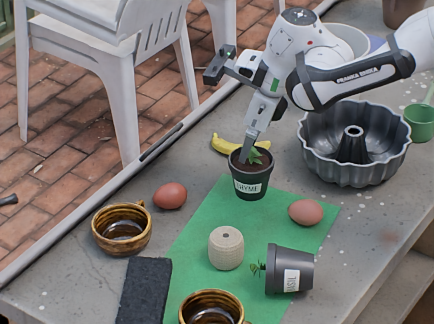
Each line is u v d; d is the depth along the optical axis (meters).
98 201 2.216
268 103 2.098
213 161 2.414
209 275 2.111
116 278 2.110
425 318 2.869
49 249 2.181
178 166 2.400
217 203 2.290
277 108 2.125
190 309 2.003
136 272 2.092
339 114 2.458
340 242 2.192
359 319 2.554
